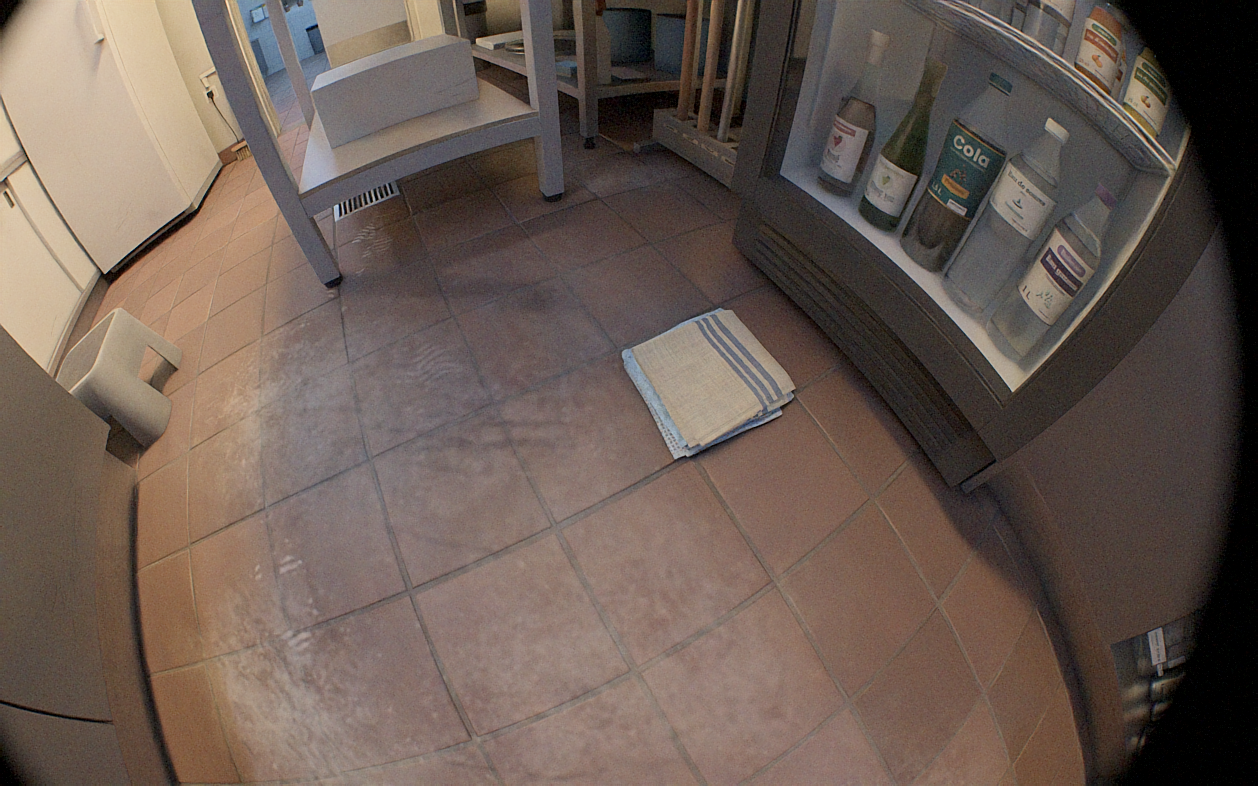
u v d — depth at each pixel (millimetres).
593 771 336
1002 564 386
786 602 429
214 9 257
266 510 522
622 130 1134
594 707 381
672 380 575
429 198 952
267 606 438
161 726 288
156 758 235
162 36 720
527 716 377
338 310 744
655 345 598
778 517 489
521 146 1091
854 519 476
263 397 638
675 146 958
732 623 422
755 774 312
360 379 646
